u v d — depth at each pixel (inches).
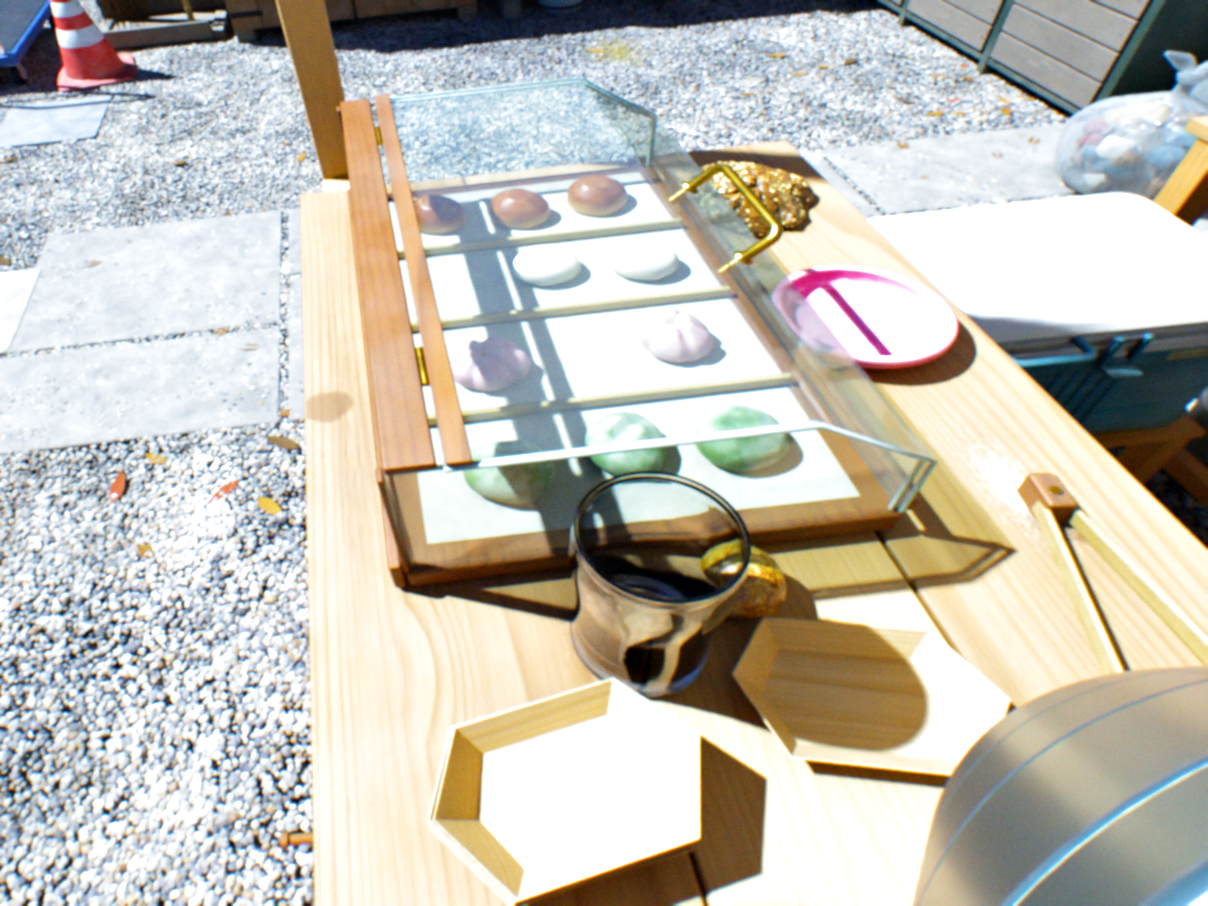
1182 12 79.16
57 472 62.65
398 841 16.14
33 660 51.45
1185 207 46.00
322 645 19.45
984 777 4.69
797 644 18.43
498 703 18.08
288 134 104.25
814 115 97.41
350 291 30.11
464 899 15.32
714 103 101.97
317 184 94.38
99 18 133.24
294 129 105.23
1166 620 18.04
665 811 15.32
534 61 116.75
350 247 32.33
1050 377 40.71
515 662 18.77
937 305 25.70
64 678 50.36
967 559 19.89
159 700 48.62
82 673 49.90
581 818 15.42
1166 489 54.23
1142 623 18.36
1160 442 46.08
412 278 21.32
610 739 16.47
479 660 18.87
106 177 99.24
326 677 18.83
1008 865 2.42
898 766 15.95
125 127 109.73
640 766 16.04
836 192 32.71
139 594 54.16
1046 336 37.85
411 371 18.69
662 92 105.17
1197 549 19.64
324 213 34.44
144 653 50.60
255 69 122.03
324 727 17.96
